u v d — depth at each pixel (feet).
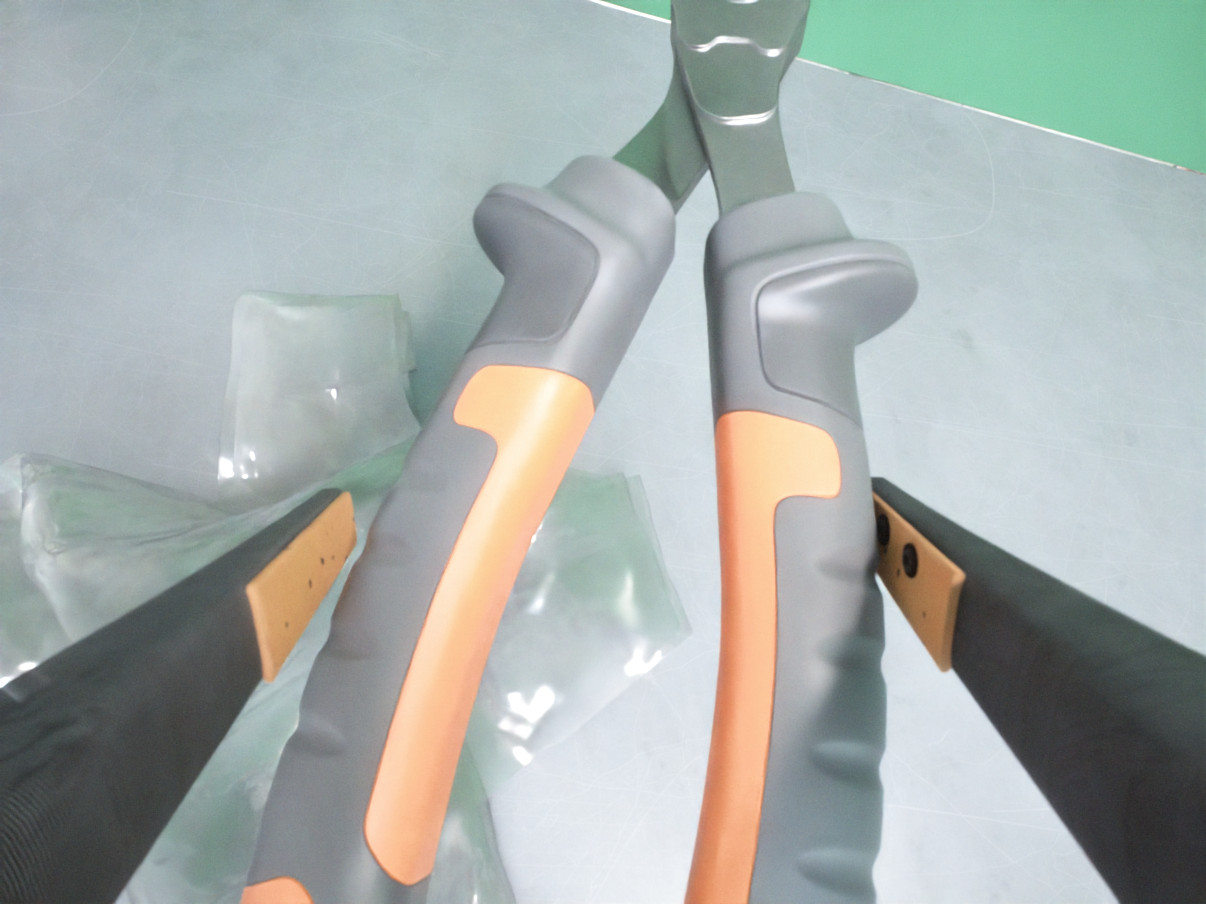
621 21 1.519
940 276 1.234
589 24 1.505
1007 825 0.821
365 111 1.318
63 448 0.950
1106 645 0.197
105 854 0.180
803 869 0.251
